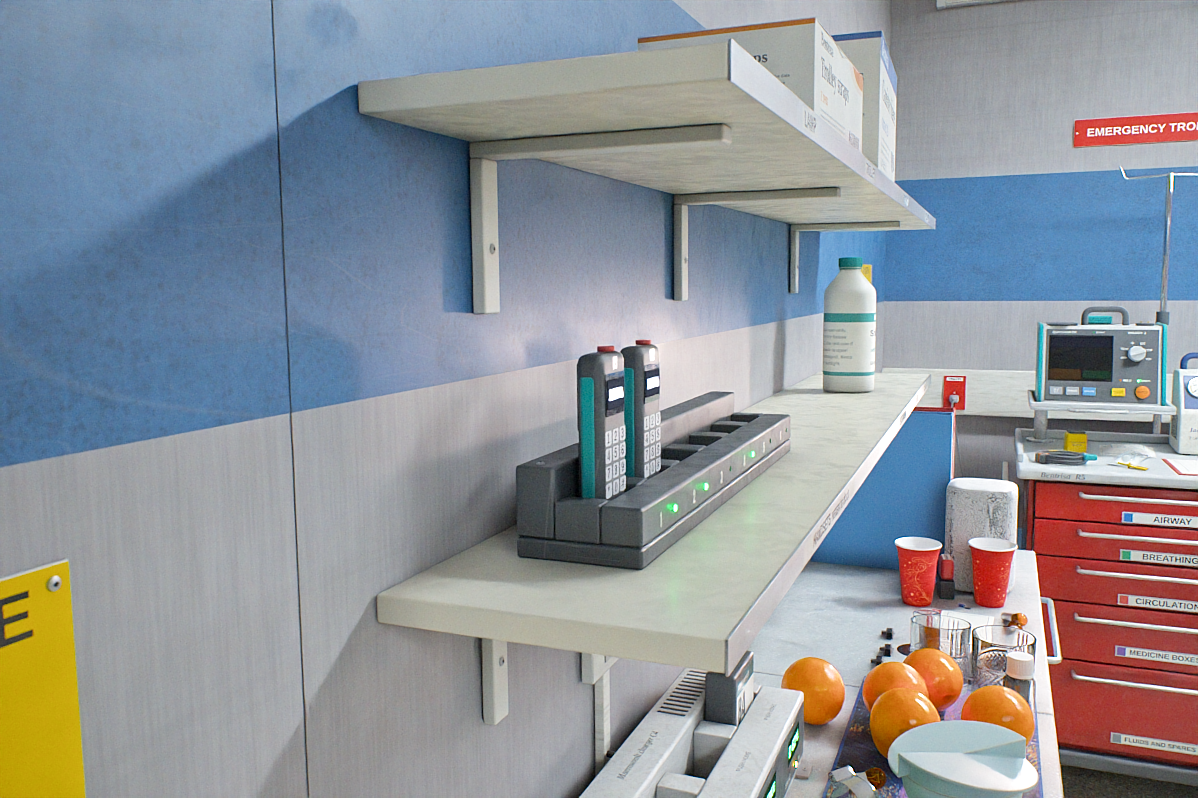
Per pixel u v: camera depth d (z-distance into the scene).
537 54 0.846
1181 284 3.044
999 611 1.695
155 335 0.474
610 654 0.585
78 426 0.436
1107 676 2.596
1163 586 2.522
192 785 0.506
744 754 1.015
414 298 0.682
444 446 0.726
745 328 1.566
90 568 0.444
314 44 0.575
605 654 0.586
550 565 0.709
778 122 0.664
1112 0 3.034
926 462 1.899
